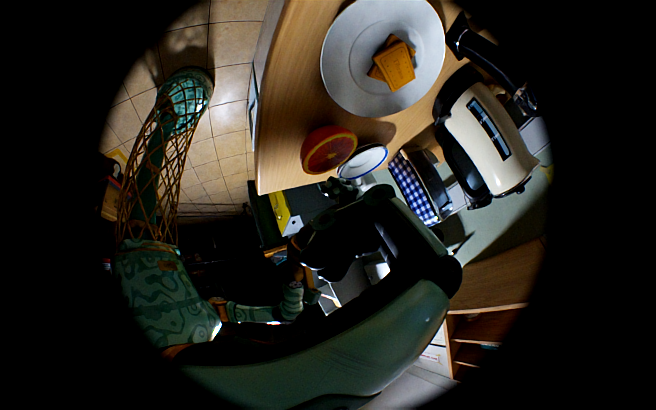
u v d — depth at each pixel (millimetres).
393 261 52
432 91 153
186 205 1379
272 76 88
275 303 4902
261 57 291
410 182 320
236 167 1393
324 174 297
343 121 178
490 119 93
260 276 5280
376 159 283
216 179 1366
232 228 2851
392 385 375
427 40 58
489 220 282
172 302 111
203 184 1297
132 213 153
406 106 159
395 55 78
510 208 192
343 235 62
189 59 272
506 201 208
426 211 292
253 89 665
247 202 2172
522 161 62
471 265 334
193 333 105
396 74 102
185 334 87
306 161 159
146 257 115
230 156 1214
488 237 282
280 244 1935
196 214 1687
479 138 128
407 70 97
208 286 1633
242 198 1999
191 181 1135
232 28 264
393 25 51
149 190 244
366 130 214
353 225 59
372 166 300
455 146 265
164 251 177
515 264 115
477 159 155
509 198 195
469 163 240
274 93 105
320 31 59
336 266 60
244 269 5013
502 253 204
